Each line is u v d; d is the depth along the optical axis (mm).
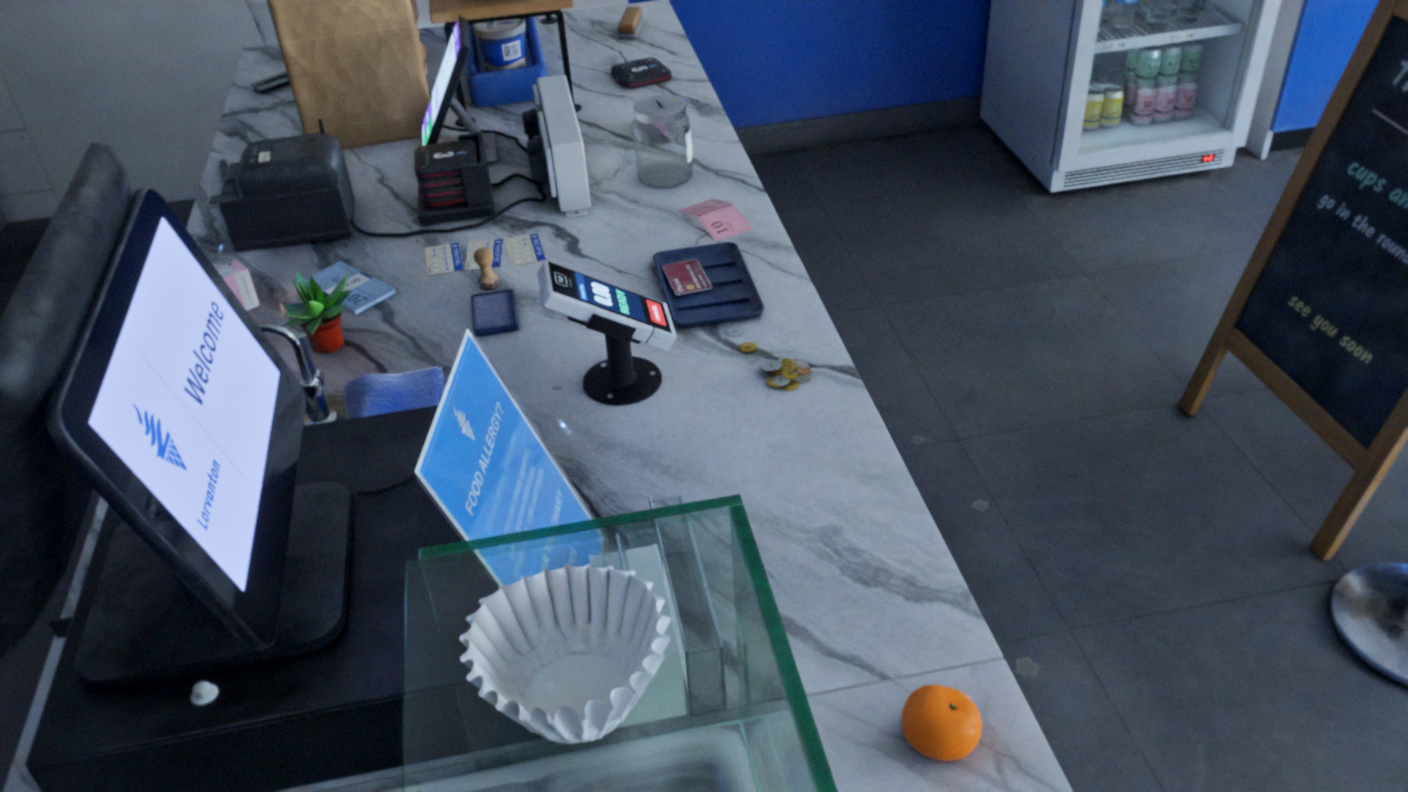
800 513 1324
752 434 1438
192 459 944
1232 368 2969
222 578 919
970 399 2926
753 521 1317
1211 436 2768
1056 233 3535
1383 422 2306
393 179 2036
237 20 3497
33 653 2432
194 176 3748
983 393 2942
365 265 1810
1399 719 2136
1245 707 2170
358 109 2106
